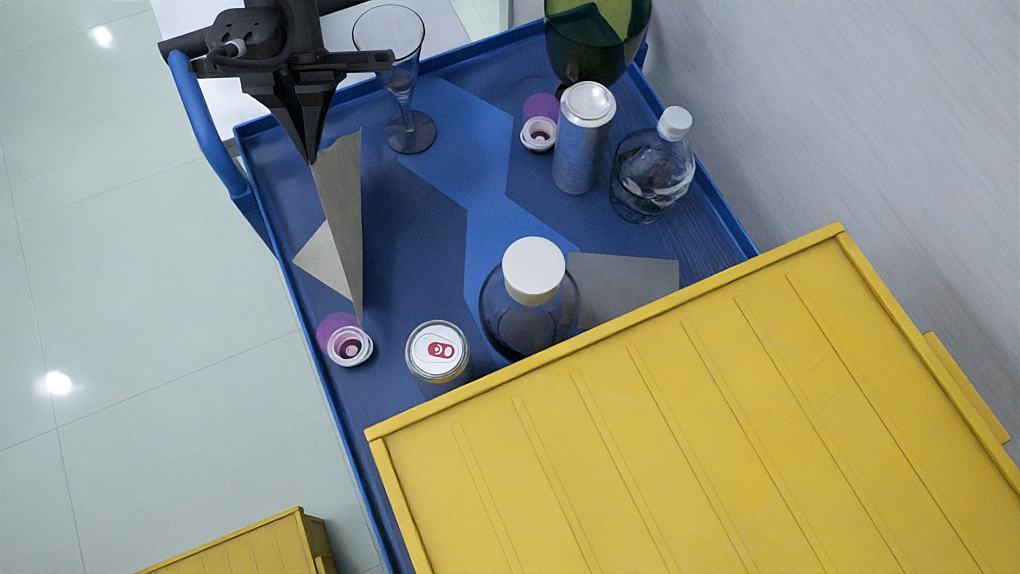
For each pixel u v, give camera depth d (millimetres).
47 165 1848
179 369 1630
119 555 1468
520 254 555
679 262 765
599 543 438
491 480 453
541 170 810
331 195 661
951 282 588
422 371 567
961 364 615
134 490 1520
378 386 706
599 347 490
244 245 1760
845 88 615
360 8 962
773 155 756
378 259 762
